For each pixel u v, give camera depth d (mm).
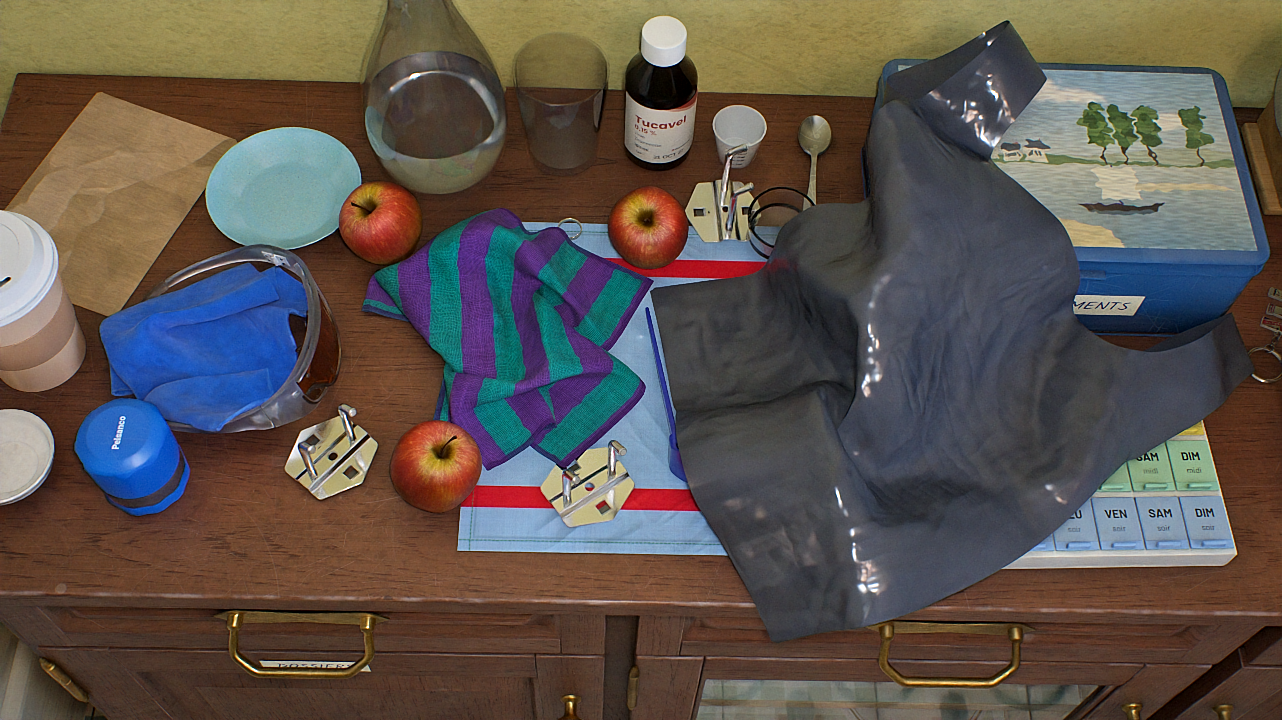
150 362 967
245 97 1131
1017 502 939
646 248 1012
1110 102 1029
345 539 941
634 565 940
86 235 1056
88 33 1111
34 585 917
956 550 892
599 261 1060
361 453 969
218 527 942
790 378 990
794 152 1124
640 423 993
